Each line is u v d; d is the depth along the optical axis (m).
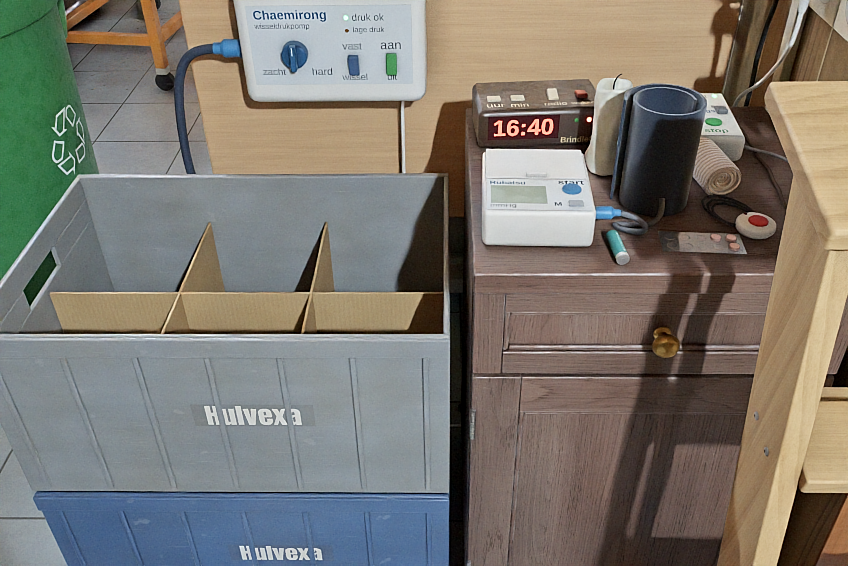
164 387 1.036
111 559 1.263
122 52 3.369
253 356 0.994
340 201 1.322
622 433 1.053
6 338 0.989
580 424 1.045
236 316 1.220
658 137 0.903
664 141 0.903
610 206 0.919
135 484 1.153
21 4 1.517
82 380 1.032
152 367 1.016
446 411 1.052
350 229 1.354
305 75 1.236
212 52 1.261
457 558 1.420
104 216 1.348
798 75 1.141
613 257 0.896
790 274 0.651
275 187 1.308
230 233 1.363
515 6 1.267
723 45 1.298
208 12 1.283
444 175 1.292
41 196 1.697
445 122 1.388
